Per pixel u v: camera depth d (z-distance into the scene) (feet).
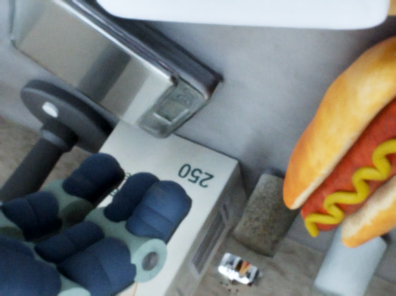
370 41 0.752
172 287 1.247
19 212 0.480
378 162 0.678
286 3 0.536
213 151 1.361
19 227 0.476
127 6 0.674
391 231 1.242
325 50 0.817
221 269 1.201
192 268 1.324
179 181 1.338
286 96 0.982
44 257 0.447
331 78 0.869
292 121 1.047
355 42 0.769
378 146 0.660
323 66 0.853
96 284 0.404
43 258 0.447
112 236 0.437
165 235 0.443
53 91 1.543
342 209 0.882
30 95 1.602
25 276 0.360
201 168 1.345
